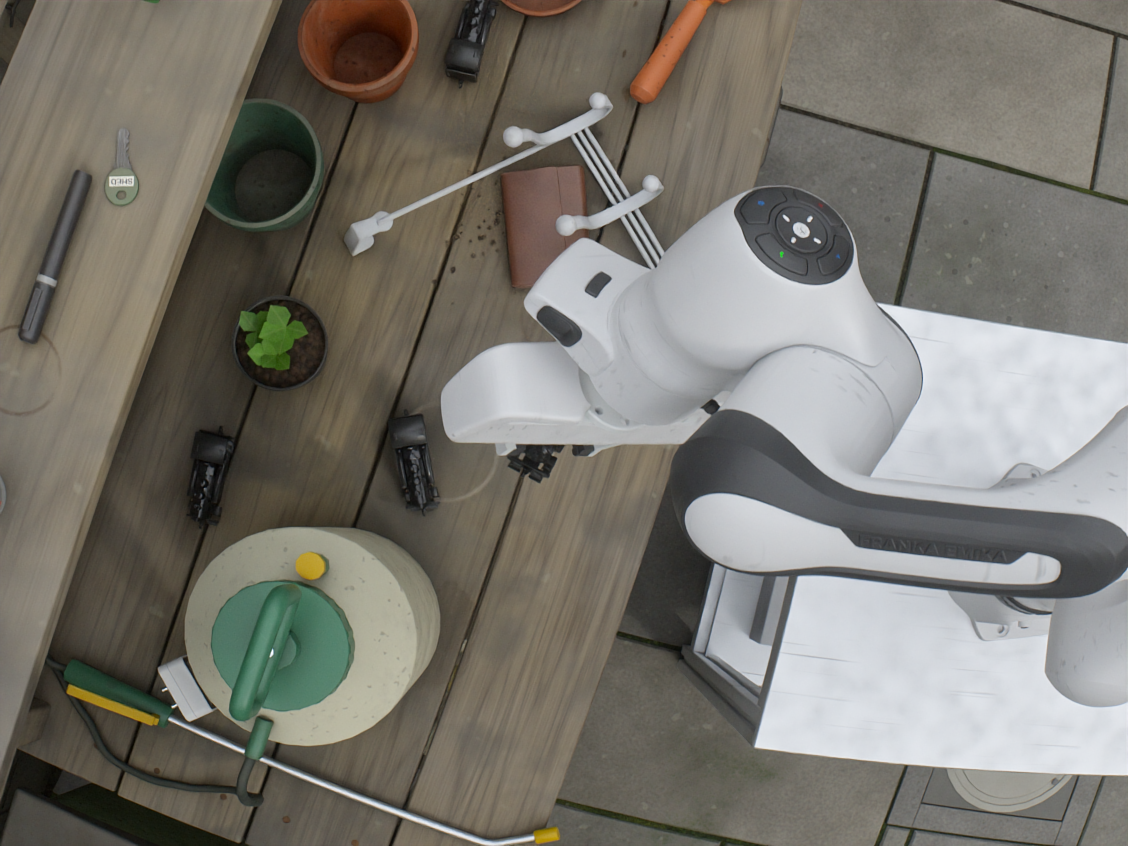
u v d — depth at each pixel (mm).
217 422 1290
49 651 1206
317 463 1271
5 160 904
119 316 861
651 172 1361
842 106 2250
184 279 1344
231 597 921
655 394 799
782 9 1416
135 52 928
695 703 1906
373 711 948
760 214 736
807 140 2233
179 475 1271
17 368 850
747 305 727
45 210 890
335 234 1354
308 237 1366
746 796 1840
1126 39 2266
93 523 1255
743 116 1377
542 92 1396
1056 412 1263
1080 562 593
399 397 1314
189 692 1074
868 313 740
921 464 1256
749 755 1866
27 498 818
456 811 1134
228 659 903
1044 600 1003
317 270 1342
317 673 897
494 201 1359
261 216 1360
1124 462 609
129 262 874
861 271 2147
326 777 1152
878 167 2209
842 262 726
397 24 1379
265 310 1261
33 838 1148
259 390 1300
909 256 2155
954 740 1145
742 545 678
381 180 1372
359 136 1390
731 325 738
